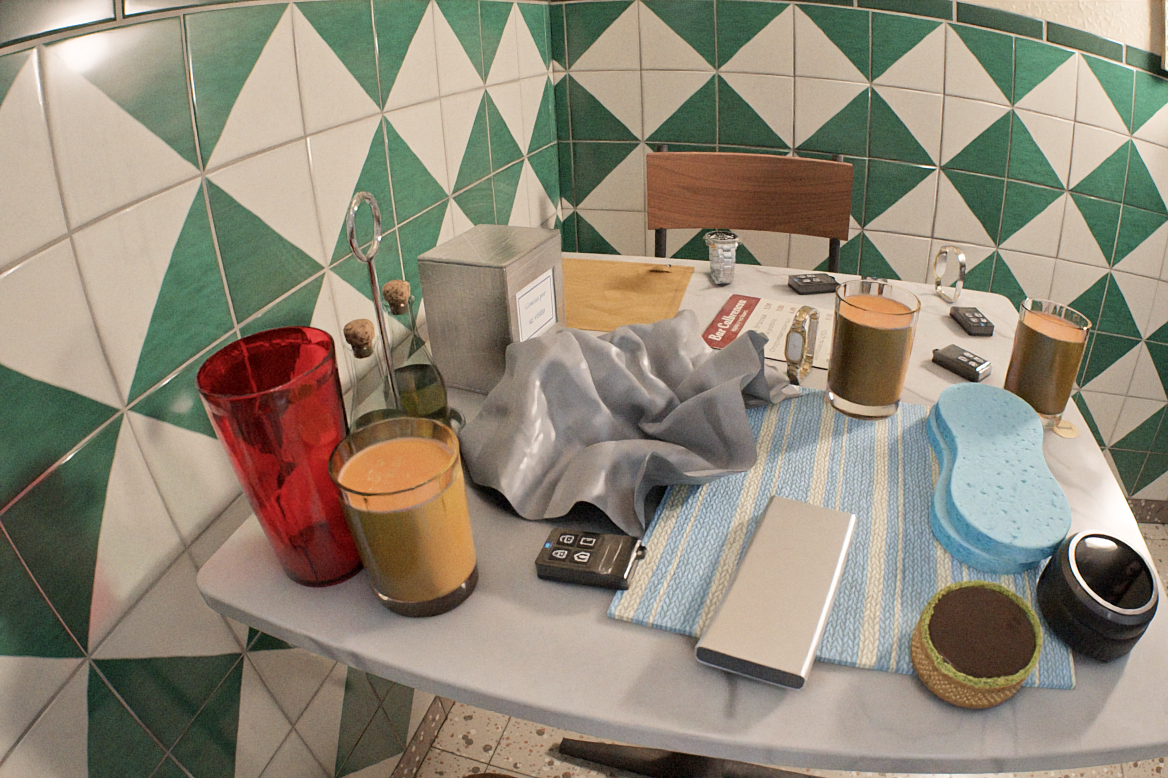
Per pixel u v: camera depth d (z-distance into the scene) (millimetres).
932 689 296
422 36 785
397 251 821
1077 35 864
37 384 354
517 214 1180
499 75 1026
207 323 525
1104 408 1204
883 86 1074
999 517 370
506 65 1045
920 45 1006
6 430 328
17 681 316
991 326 666
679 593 387
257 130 544
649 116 1248
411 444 392
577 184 1366
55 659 358
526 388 494
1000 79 978
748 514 445
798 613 345
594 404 503
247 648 595
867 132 1129
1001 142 1039
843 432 522
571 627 374
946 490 419
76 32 322
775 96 1153
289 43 555
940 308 743
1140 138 903
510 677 342
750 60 1132
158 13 392
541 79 1202
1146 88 846
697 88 1191
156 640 471
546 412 499
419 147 832
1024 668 274
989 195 1100
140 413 458
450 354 607
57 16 299
